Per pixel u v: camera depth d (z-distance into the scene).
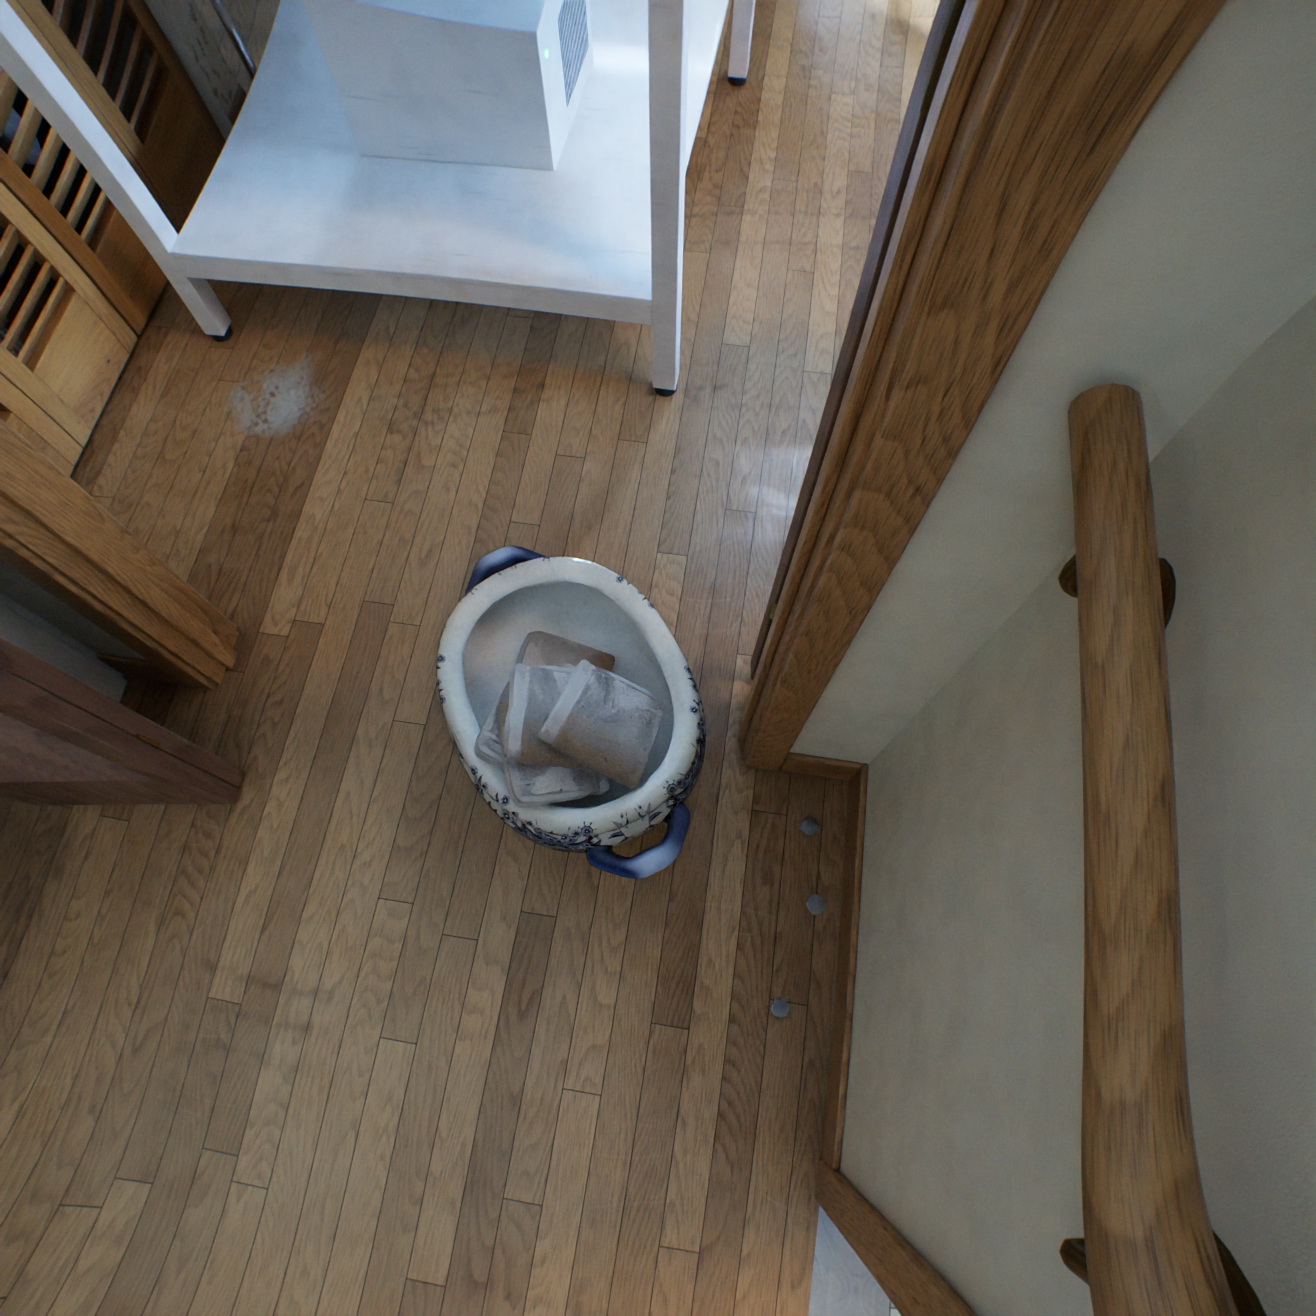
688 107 1.539
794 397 1.570
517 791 1.078
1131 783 0.363
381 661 1.396
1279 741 0.362
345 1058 1.177
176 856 1.286
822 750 1.207
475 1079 1.164
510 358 1.620
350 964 1.223
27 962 1.232
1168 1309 0.296
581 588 1.351
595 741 1.106
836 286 1.669
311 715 1.364
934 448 0.521
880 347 0.505
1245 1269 0.356
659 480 1.512
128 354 1.635
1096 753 0.381
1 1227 1.116
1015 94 0.314
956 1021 0.722
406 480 1.524
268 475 1.536
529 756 1.080
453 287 1.412
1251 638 0.391
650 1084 1.157
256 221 1.458
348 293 1.695
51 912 1.258
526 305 1.423
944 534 0.633
